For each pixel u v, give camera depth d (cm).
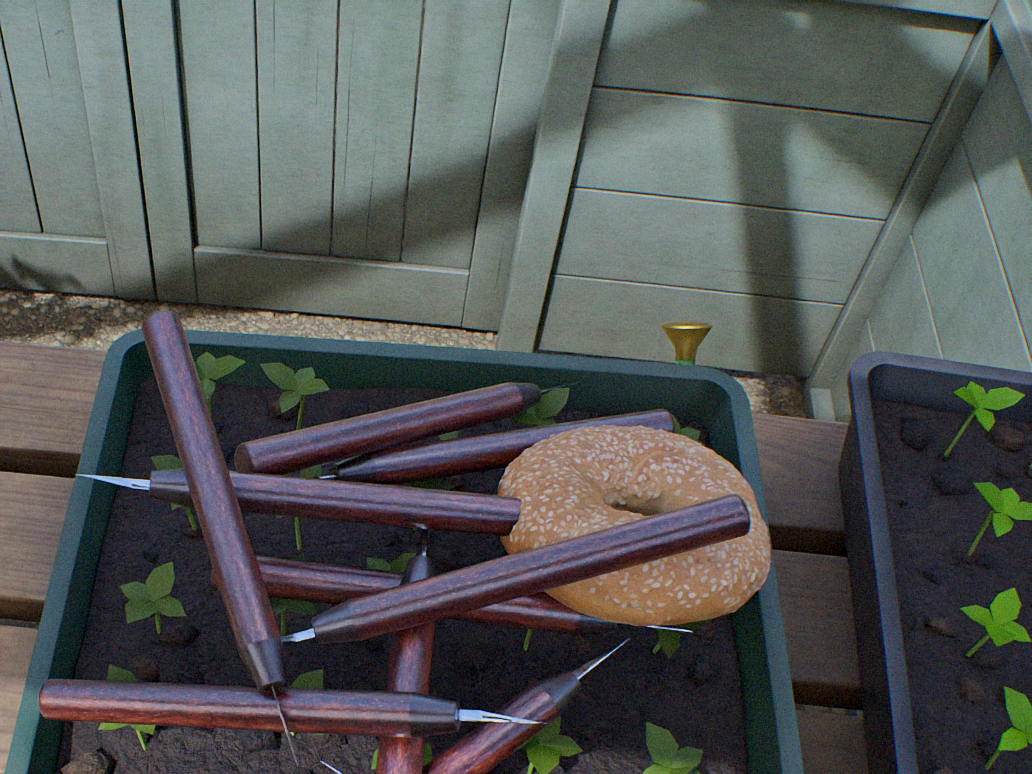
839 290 142.6
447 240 150.9
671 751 37.4
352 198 147.2
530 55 126.7
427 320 161.9
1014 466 46.2
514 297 148.8
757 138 126.7
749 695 40.7
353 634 34.7
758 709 39.8
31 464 52.5
